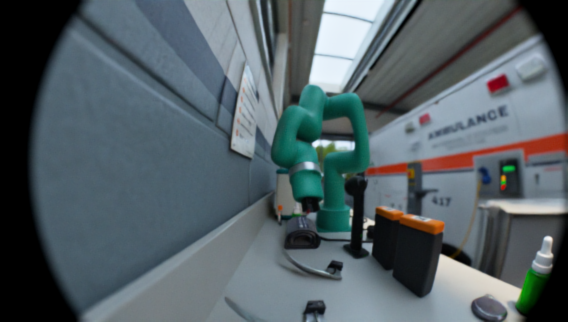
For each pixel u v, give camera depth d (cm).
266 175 72.8
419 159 170.1
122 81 5.5
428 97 308.8
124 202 6.5
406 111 407.2
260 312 13.0
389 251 21.3
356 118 40.7
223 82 22.4
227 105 24.8
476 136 87.0
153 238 8.8
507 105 52.6
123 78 5.5
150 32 6.3
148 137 9.0
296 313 13.3
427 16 110.9
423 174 161.7
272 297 16.1
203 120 18.0
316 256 29.0
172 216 11.8
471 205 89.8
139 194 8.0
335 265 23.3
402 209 198.9
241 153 33.5
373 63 198.0
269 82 62.5
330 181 48.8
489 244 35.4
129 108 6.7
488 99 69.2
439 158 135.6
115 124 5.7
